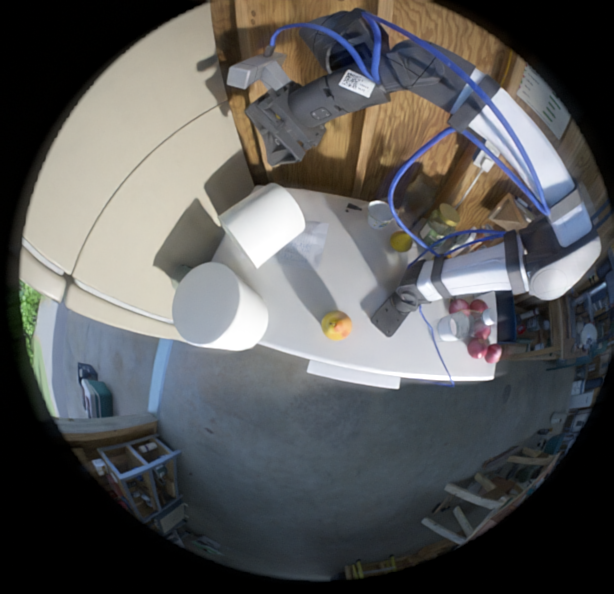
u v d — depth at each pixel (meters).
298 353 0.404
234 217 0.347
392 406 1.025
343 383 1.104
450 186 0.555
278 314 0.437
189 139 0.291
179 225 0.383
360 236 0.525
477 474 0.549
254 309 0.345
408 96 0.332
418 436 0.905
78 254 0.110
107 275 0.192
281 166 0.767
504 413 0.830
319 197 0.588
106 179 0.128
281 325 0.426
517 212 0.359
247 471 0.787
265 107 0.129
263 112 0.136
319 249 0.506
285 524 0.507
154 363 1.070
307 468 0.834
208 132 0.338
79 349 0.893
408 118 0.411
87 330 1.057
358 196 0.742
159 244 0.331
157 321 0.361
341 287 0.464
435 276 0.261
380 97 0.105
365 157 0.553
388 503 0.619
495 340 0.392
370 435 0.943
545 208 0.059
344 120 0.495
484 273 0.182
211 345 0.260
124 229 0.216
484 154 0.314
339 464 0.849
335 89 0.108
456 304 0.396
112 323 0.209
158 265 0.342
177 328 0.257
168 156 0.259
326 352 0.403
